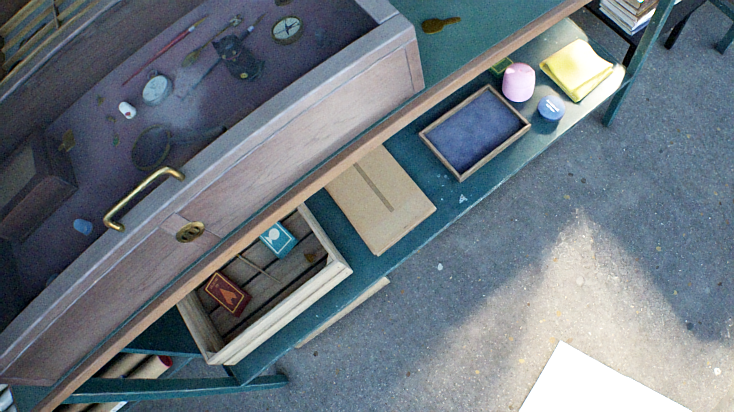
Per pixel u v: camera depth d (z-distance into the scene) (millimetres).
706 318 1282
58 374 394
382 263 1050
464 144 1149
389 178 1116
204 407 1197
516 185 1452
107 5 466
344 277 1020
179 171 373
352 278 1037
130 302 417
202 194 390
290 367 1251
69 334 369
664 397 1196
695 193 1433
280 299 1011
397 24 426
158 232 379
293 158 455
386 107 507
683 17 1340
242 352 927
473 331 1290
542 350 1266
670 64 1626
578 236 1388
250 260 1046
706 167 1468
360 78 433
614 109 1414
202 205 401
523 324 1295
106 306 389
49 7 595
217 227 445
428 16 574
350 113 467
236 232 472
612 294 1320
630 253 1365
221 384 867
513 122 1171
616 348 1261
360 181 1114
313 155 478
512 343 1275
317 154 482
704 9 1740
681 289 1319
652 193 1436
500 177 1124
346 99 444
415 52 462
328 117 446
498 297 1325
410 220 1076
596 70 1220
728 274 1330
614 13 1300
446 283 1342
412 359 1262
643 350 1256
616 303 1310
